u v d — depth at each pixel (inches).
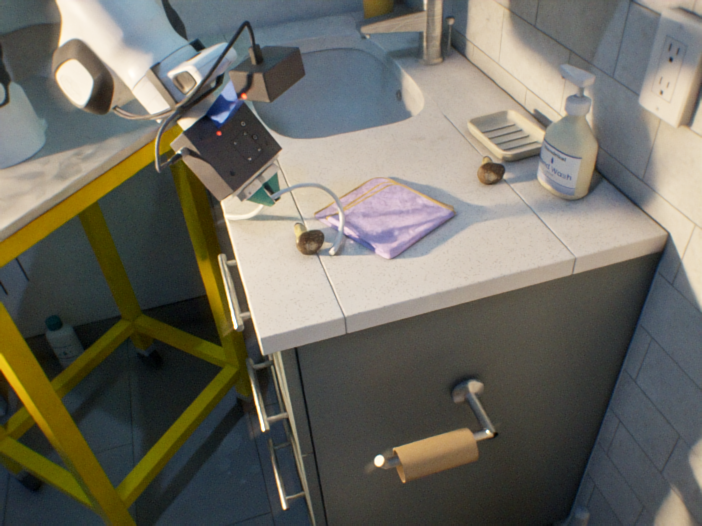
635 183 32.74
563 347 35.19
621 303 34.12
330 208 34.08
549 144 32.82
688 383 32.56
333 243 32.06
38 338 70.64
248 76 24.74
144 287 70.90
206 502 58.23
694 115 27.79
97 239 57.80
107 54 27.55
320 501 38.26
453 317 30.71
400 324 29.89
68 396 68.61
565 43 35.63
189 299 73.65
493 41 43.55
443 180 35.75
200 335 74.32
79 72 28.58
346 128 53.86
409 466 31.11
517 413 38.29
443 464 31.50
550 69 37.70
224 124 29.46
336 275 30.20
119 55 27.41
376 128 40.71
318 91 55.69
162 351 72.76
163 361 71.60
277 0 55.39
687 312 31.32
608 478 42.94
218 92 46.14
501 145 37.70
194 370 70.32
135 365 71.40
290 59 25.49
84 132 41.40
